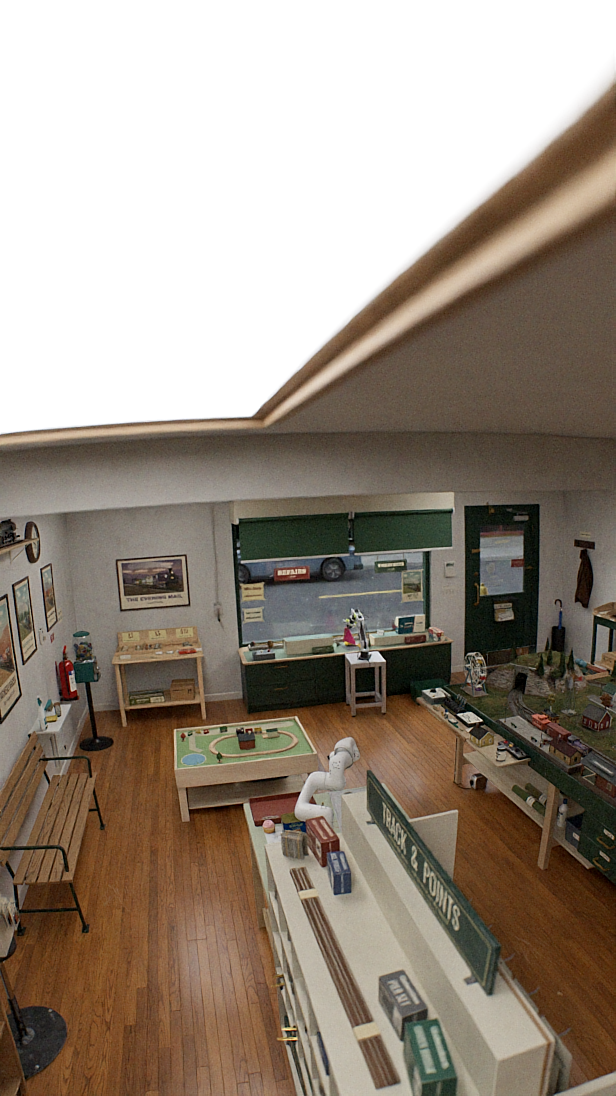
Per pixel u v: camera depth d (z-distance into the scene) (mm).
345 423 1322
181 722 6381
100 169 202
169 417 1033
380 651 6763
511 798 3940
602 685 4372
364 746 5591
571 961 2572
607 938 2686
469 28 136
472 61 148
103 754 5558
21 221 237
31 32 132
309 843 2060
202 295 385
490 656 7755
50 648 5154
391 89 162
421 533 6595
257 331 494
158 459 1446
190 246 297
